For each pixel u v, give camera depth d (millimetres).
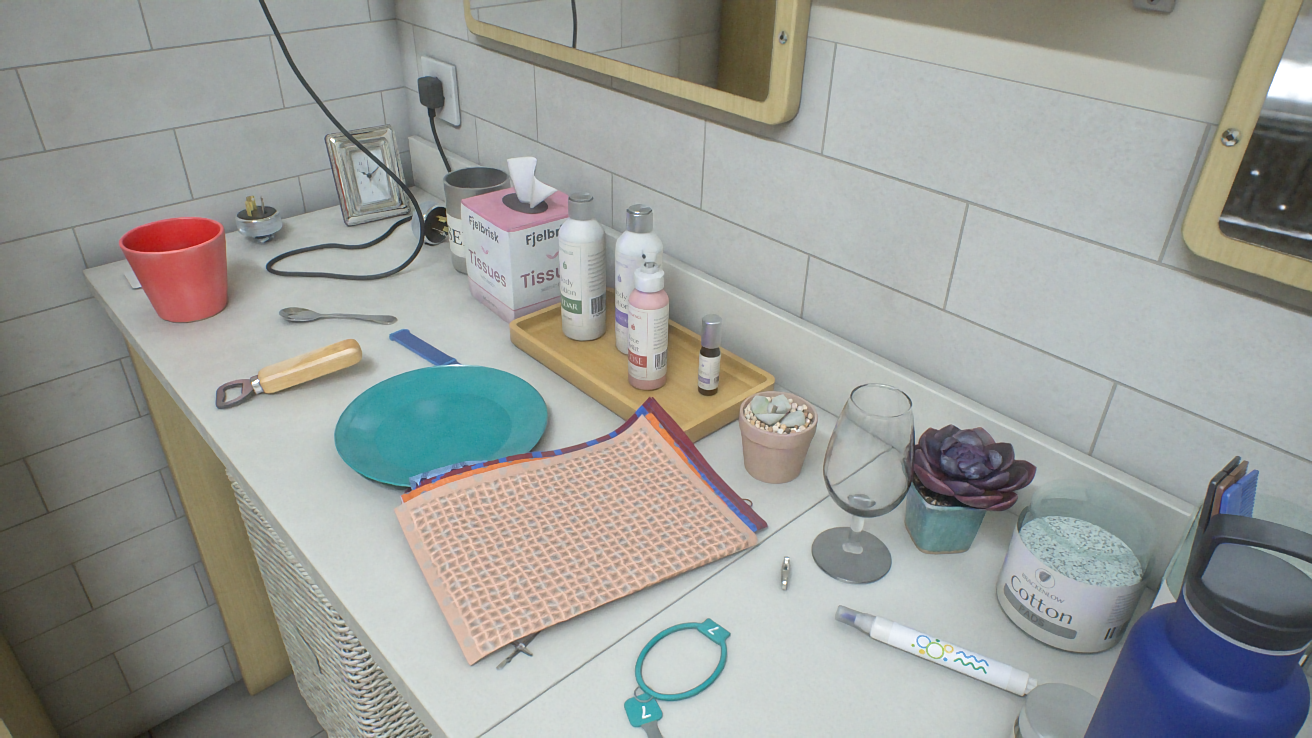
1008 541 735
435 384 903
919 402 798
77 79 1066
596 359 955
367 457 798
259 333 1006
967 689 608
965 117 686
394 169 1275
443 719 581
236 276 1127
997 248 704
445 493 740
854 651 635
